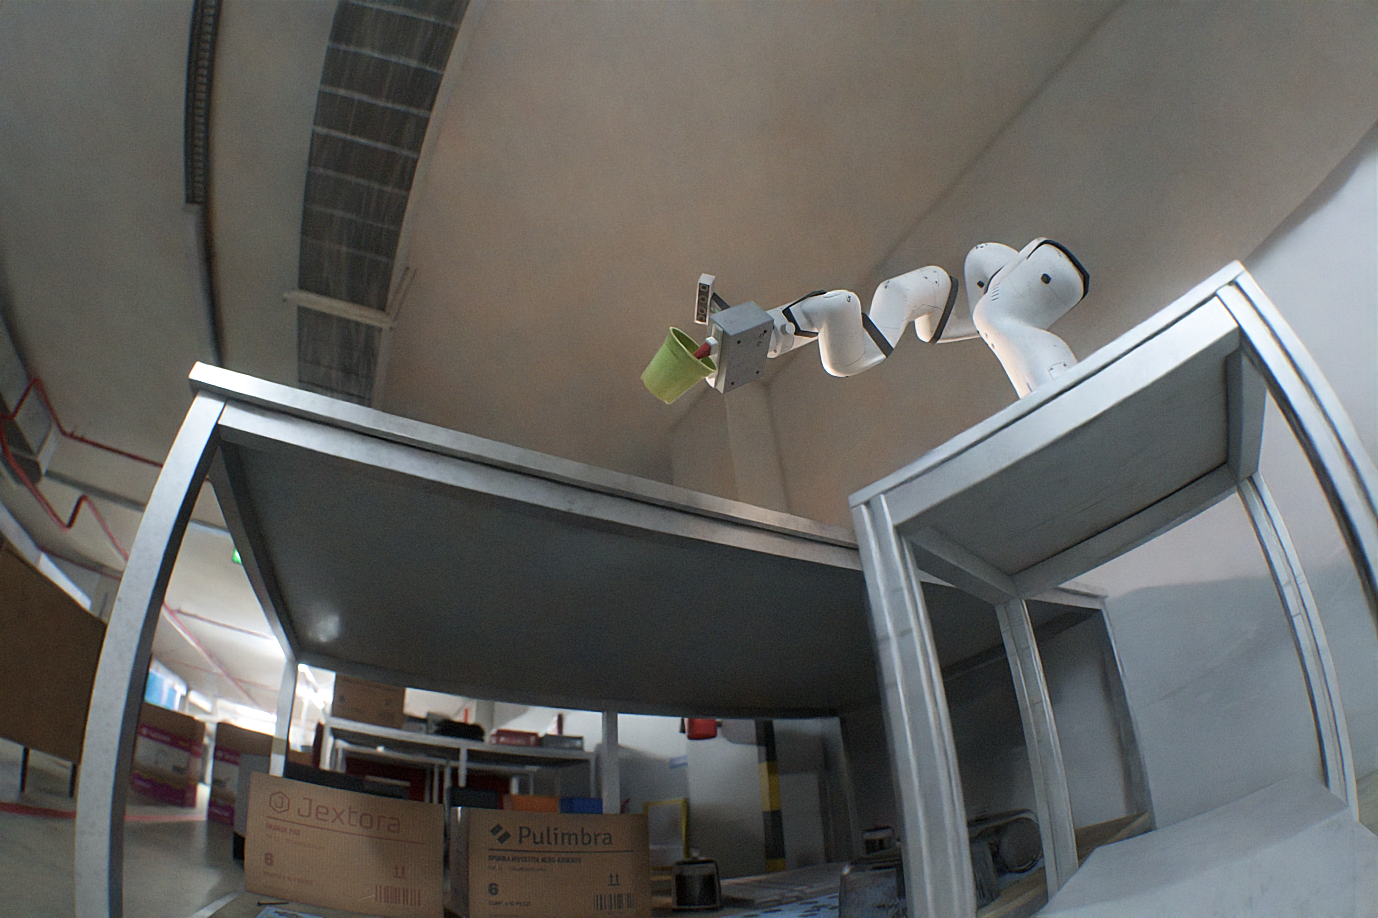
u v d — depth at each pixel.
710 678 1.537
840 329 0.872
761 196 2.357
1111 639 1.224
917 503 0.517
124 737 0.310
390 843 0.865
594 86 1.905
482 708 8.024
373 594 0.985
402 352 2.988
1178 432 0.490
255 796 0.776
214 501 4.162
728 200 2.372
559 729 5.172
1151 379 0.364
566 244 2.520
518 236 2.460
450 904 1.012
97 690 0.307
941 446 0.515
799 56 1.819
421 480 0.609
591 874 1.011
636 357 3.154
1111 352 0.399
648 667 1.408
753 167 2.237
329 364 2.488
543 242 2.500
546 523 0.778
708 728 2.327
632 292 2.780
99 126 1.449
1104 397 0.397
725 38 1.762
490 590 0.968
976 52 1.727
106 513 4.097
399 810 0.912
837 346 0.887
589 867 1.019
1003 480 0.473
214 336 2.686
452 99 1.876
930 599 1.132
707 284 0.945
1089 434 0.420
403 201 1.849
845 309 0.856
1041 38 1.617
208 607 6.493
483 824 0.976
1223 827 0.308
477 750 4.126
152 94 1.455
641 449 3.855
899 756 0.432
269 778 0.811
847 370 0.905
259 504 0.712
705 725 2.331
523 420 3.544
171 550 0.424
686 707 1.824
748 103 1.991
